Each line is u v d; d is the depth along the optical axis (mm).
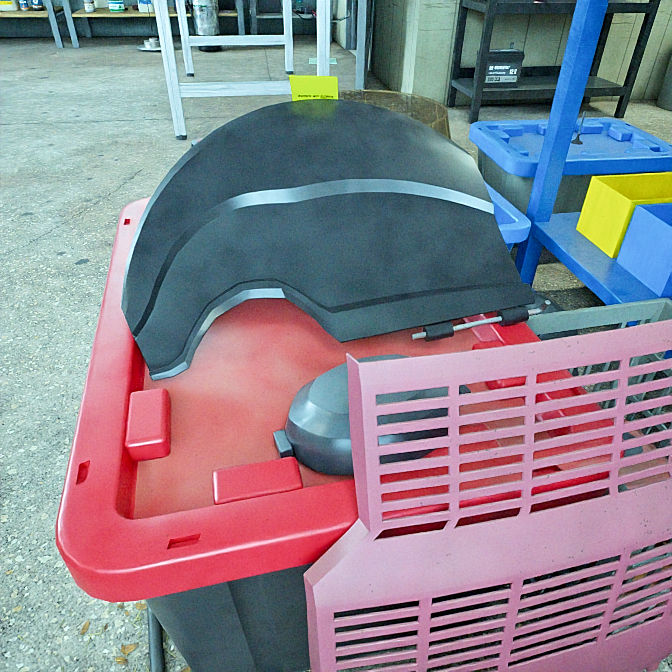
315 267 615
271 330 643
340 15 4398
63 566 769
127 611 719
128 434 472
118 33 4715
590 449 404
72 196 1844
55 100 2888
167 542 387
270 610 523
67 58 3850
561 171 1193
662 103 2940
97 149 2247
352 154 660
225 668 592
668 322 394
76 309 1293
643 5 2463
